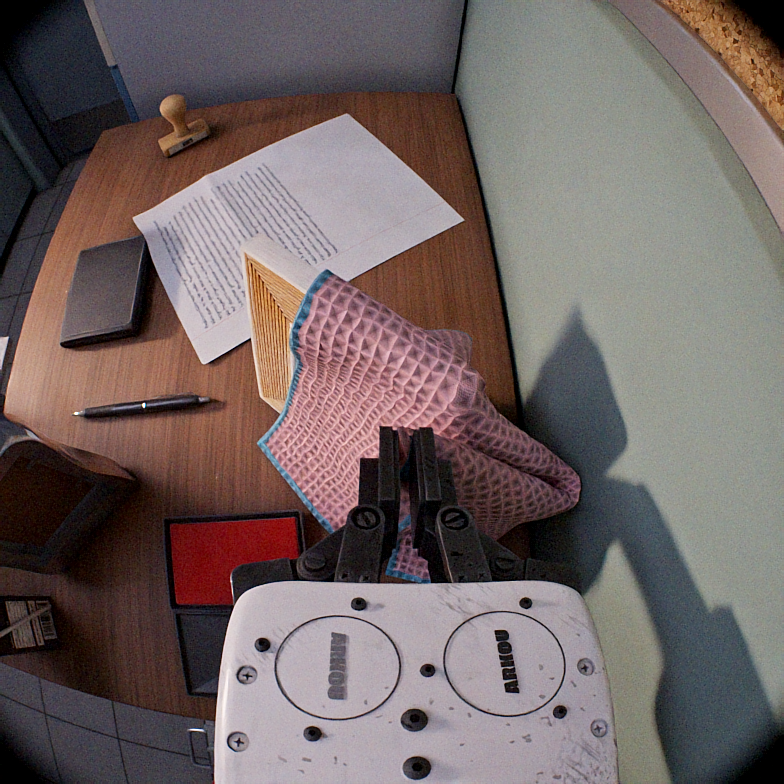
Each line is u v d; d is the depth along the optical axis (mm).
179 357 378
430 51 472
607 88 180
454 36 448
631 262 193
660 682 150
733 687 103
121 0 324
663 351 173
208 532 316
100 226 430
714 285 134
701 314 144
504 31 308
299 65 484
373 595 114
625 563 200
